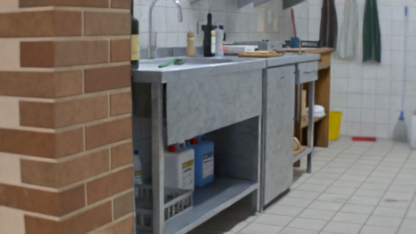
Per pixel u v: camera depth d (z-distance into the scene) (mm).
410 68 6012
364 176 4559
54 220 1515
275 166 3785
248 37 4908
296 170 4781
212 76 2857
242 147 3640
